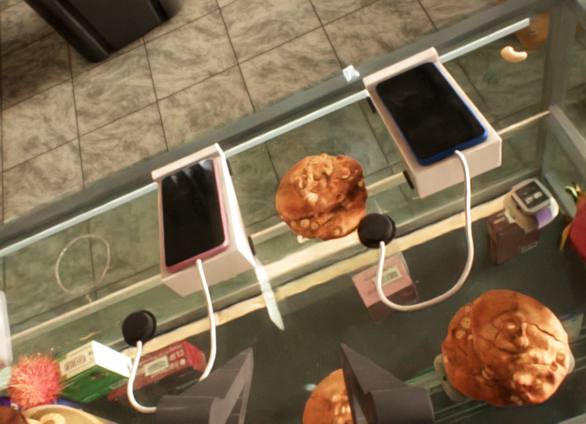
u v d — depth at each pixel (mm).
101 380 845
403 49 732
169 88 2210
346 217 617
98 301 968
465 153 573
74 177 2139
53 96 2391
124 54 2382
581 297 956
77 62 2448
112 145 2158
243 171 1921
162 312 1763
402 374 983
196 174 697
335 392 524
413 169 584
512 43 1842
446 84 640
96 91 2326
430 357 982
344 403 513
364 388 221
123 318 1794
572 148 856
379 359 1005
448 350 525
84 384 835
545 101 894
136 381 1027
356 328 1043
